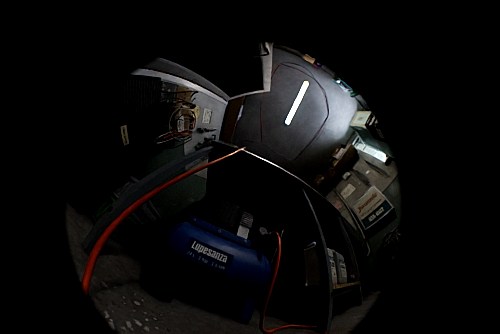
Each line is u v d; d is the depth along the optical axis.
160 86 0.134
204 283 0.244
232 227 0.413
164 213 0.724
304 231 0.899
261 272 0.281
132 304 0.063
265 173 0.605
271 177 0.611
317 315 0.191
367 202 0.518
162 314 0.095
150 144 0.317
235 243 0.376
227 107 1.146
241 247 0.359
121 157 0.201
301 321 0.173
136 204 0.093
